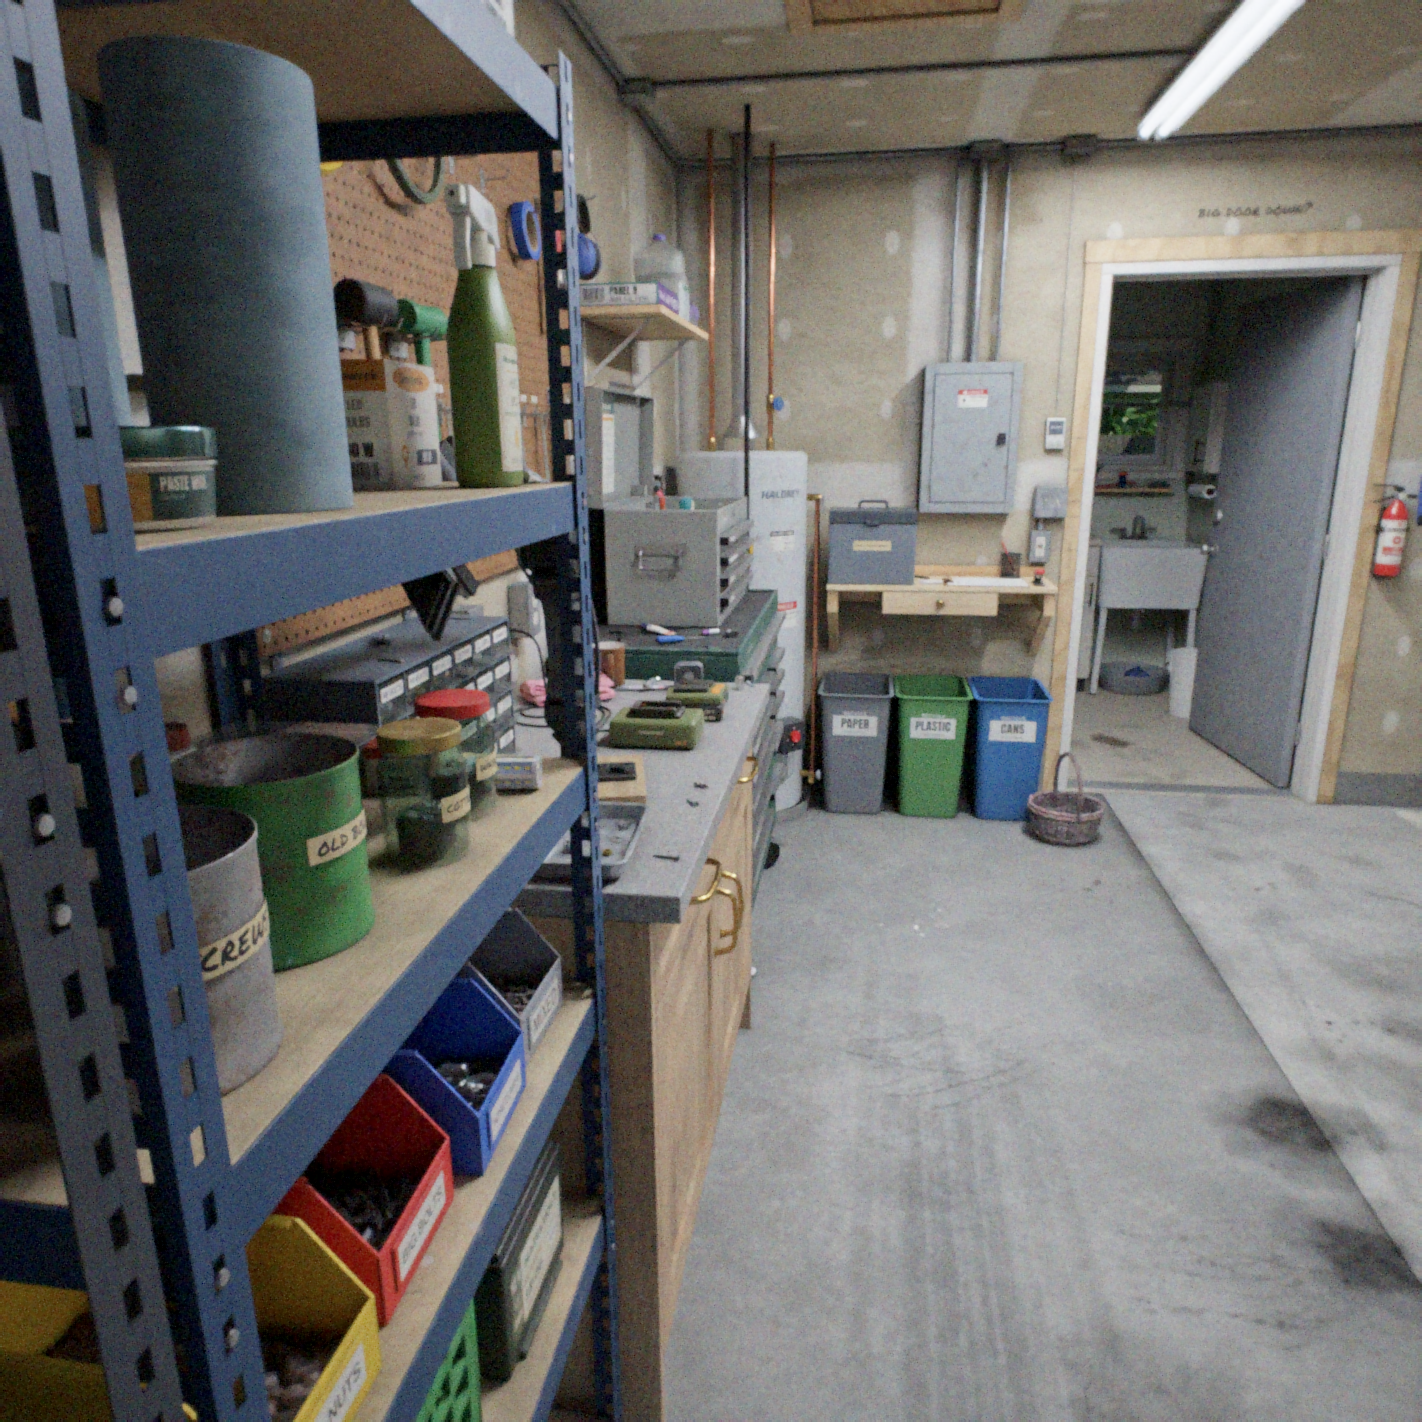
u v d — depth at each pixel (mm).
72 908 408
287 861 709
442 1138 902
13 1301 711
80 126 664
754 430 3811
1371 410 3768
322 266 651
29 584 382
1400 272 3639
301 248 630
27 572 381
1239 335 4705
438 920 798
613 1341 1399
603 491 2896
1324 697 4056
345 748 792
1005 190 3742
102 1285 431
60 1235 505
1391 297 3664
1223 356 5633
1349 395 4127
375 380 934
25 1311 722
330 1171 929
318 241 645
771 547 3734
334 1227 768
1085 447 3948
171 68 572
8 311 379
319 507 664
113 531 423
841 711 3976
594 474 2701
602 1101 1292
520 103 895
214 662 1215
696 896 1658
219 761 783
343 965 730
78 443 403
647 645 2534
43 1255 510
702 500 3305
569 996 1255
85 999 416
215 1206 507
